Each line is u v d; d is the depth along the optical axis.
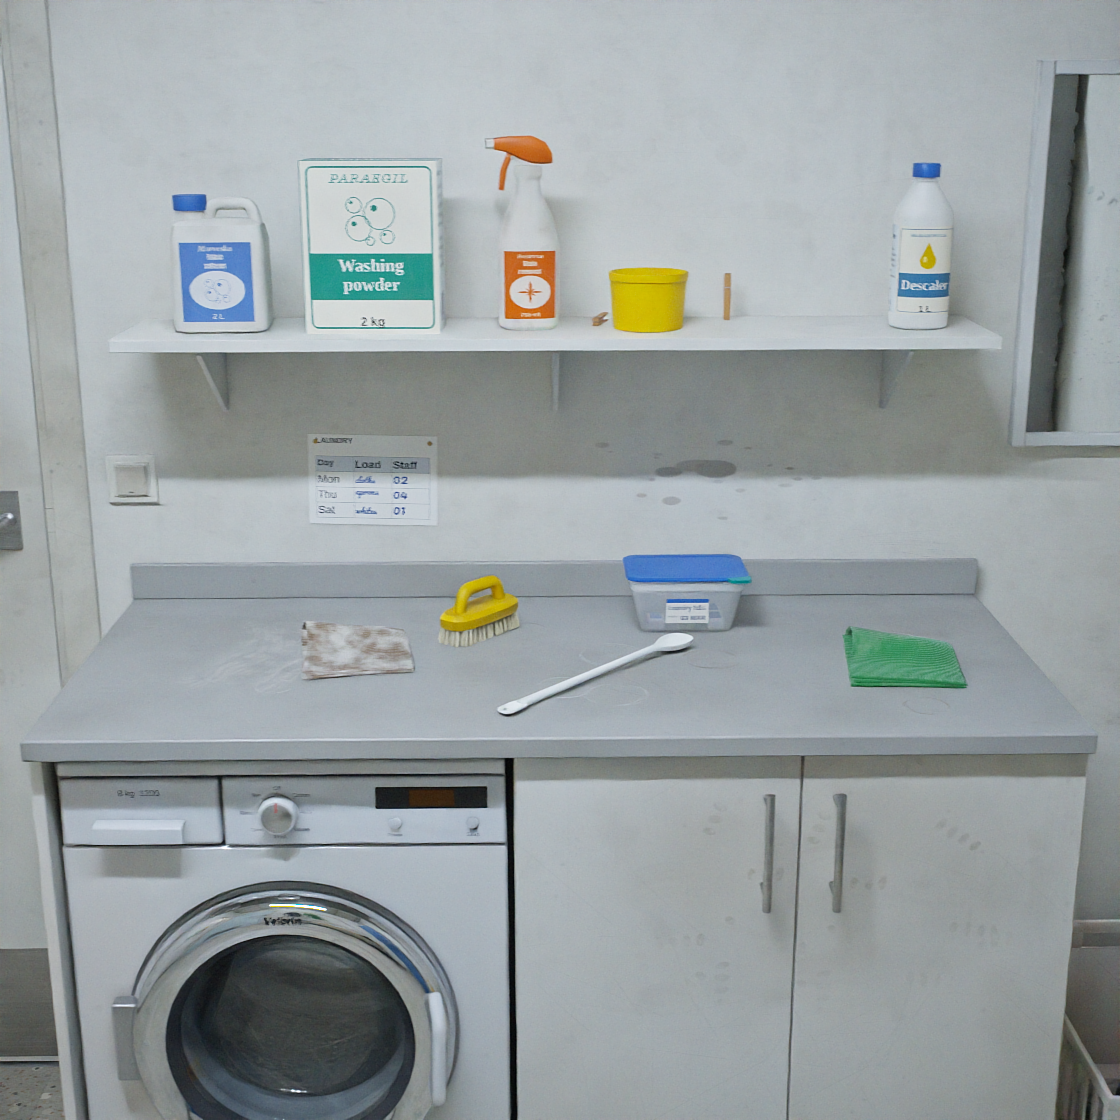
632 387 2.578
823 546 2.656
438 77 2.441
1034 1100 2.250
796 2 2.418
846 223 2.510
